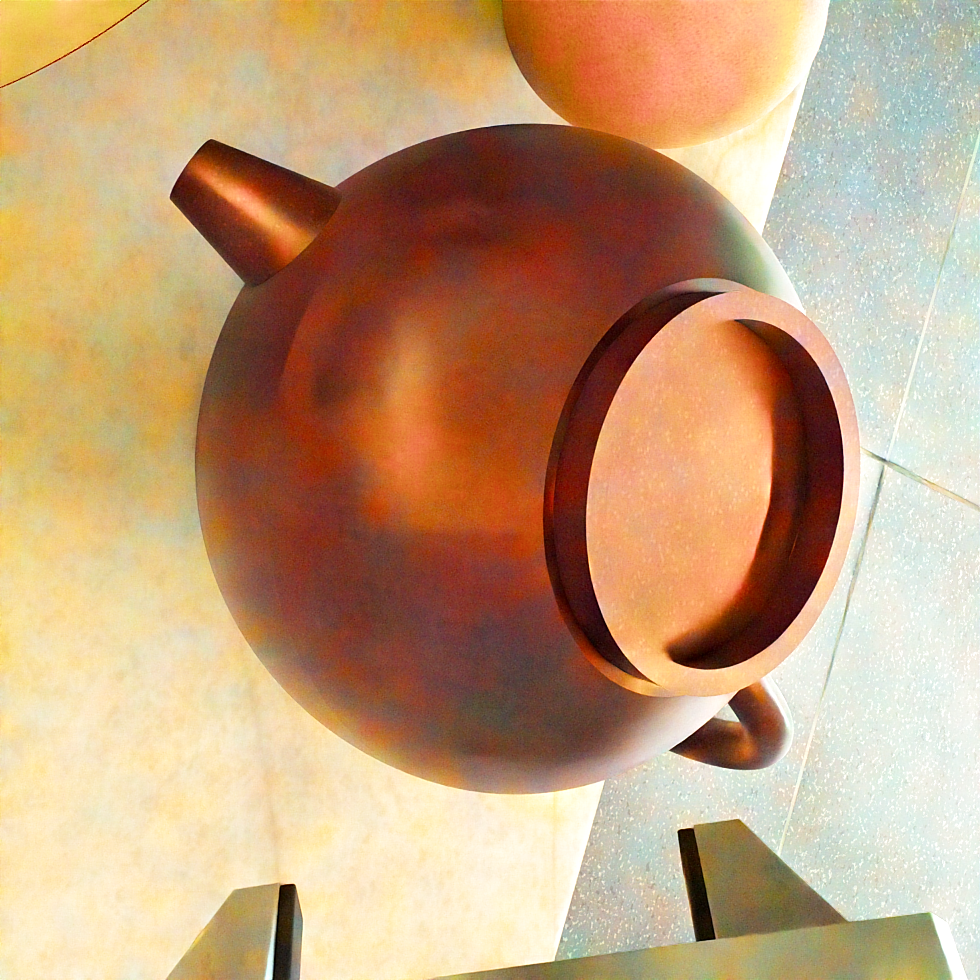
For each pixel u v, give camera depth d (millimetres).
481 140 315
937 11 1803
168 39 349
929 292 1834
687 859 289
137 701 358
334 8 368
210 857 370
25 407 340
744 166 433
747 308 305
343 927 389
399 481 293
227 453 309
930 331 1840
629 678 308
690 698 317
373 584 297
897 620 1851
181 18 350
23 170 336
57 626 347
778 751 360
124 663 355
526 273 298
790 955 229
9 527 340
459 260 298
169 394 356
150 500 355
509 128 320
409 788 395
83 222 343
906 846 1888
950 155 1832
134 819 360
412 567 295
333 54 369
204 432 318
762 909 273
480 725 307
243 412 307
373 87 375
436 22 382
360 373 295
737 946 232
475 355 294
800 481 326
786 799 1787
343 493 296
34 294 339
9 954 348
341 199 315
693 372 309
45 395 342
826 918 269
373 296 298
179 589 361
